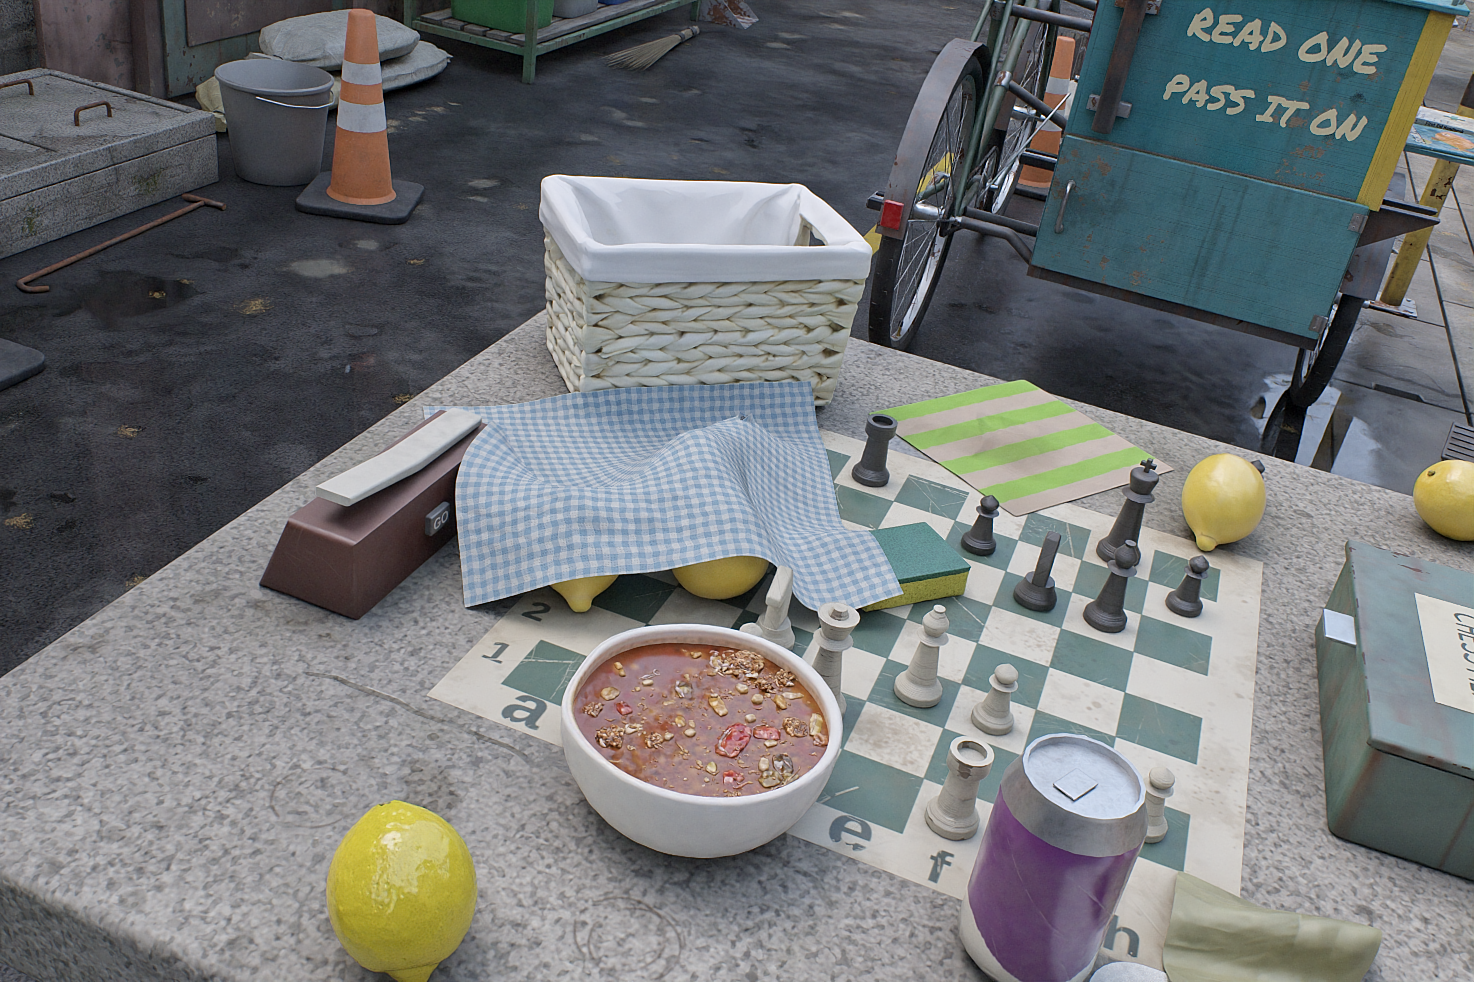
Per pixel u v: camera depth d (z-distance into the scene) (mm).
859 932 646
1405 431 3068
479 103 4245
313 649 768
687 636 733
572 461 987
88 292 2725
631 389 1042
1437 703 749
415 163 3676
